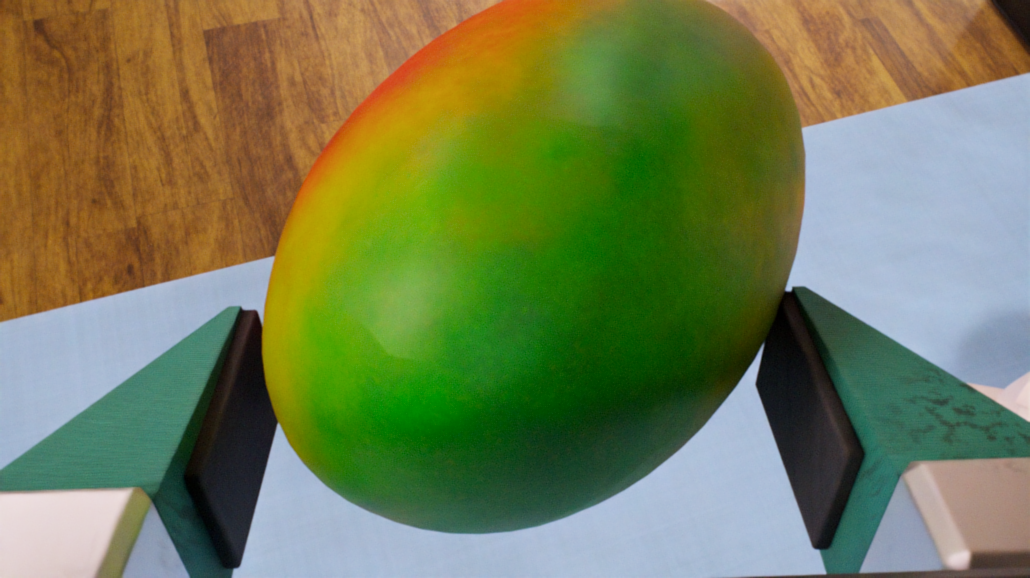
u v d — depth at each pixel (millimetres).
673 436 88
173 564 79
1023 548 66
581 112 77
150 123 1395
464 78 83
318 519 275
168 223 1301
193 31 1503
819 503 92
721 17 101
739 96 90
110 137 1375
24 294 1225
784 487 290
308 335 78
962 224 352
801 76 1545
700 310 80
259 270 319
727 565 276
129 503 73
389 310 71
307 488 279
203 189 1336
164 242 1284
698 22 96
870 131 374
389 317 71
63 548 69
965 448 79
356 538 272
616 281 72
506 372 70
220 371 96
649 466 92
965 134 377
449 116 79
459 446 74
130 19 1507
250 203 1329
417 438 73
